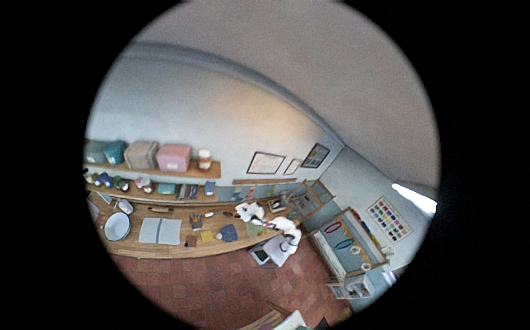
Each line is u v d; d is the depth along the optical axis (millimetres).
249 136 784
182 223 814
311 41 114
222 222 1071
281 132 878
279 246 1033
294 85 455
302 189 2213
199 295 539
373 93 138
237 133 726
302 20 69
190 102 451
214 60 351
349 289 633
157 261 615
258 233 1087
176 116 459
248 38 169
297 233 804
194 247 683
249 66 409
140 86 232
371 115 231
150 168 422
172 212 840
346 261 1092
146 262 492
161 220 690
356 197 1359
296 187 1943
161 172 463
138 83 215
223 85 469
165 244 541
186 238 711
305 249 1803
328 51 119
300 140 1048
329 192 1757
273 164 1129
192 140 608
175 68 287
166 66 254
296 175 1569
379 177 1035
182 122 501
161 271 540
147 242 434
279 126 827
